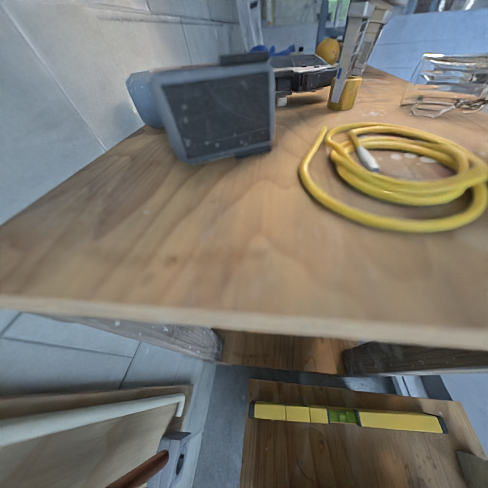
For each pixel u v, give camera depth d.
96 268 0.119
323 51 0.576
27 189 0.174
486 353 0.203
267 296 0.100
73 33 0.208
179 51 0.424
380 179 0.157
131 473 0.226
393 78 0.460
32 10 0.173
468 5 3.640
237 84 0.159
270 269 0.111
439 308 0.091
